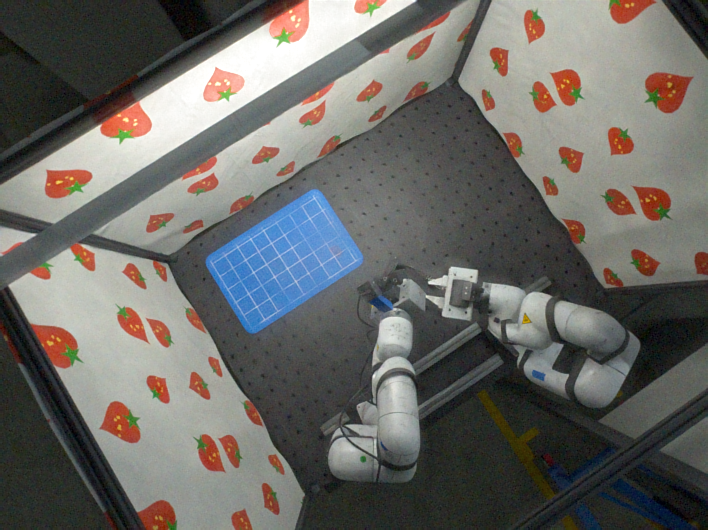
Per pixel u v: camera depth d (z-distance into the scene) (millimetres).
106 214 574
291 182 1329
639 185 935
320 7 720
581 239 1255
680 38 675
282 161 1186
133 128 710
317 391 1265
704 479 828
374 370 883
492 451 2059
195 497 748
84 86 1340
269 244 1307
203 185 1035
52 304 699
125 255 1069
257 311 1286
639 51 748
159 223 1088
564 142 1074
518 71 1074
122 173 811
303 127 1084
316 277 1296
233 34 619
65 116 608
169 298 1172
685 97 725
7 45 1219
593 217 1159
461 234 1312
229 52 682
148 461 690
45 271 739
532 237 1310
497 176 1330
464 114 1351
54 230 572
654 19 692
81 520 2029
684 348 1773
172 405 867
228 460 933
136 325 913
